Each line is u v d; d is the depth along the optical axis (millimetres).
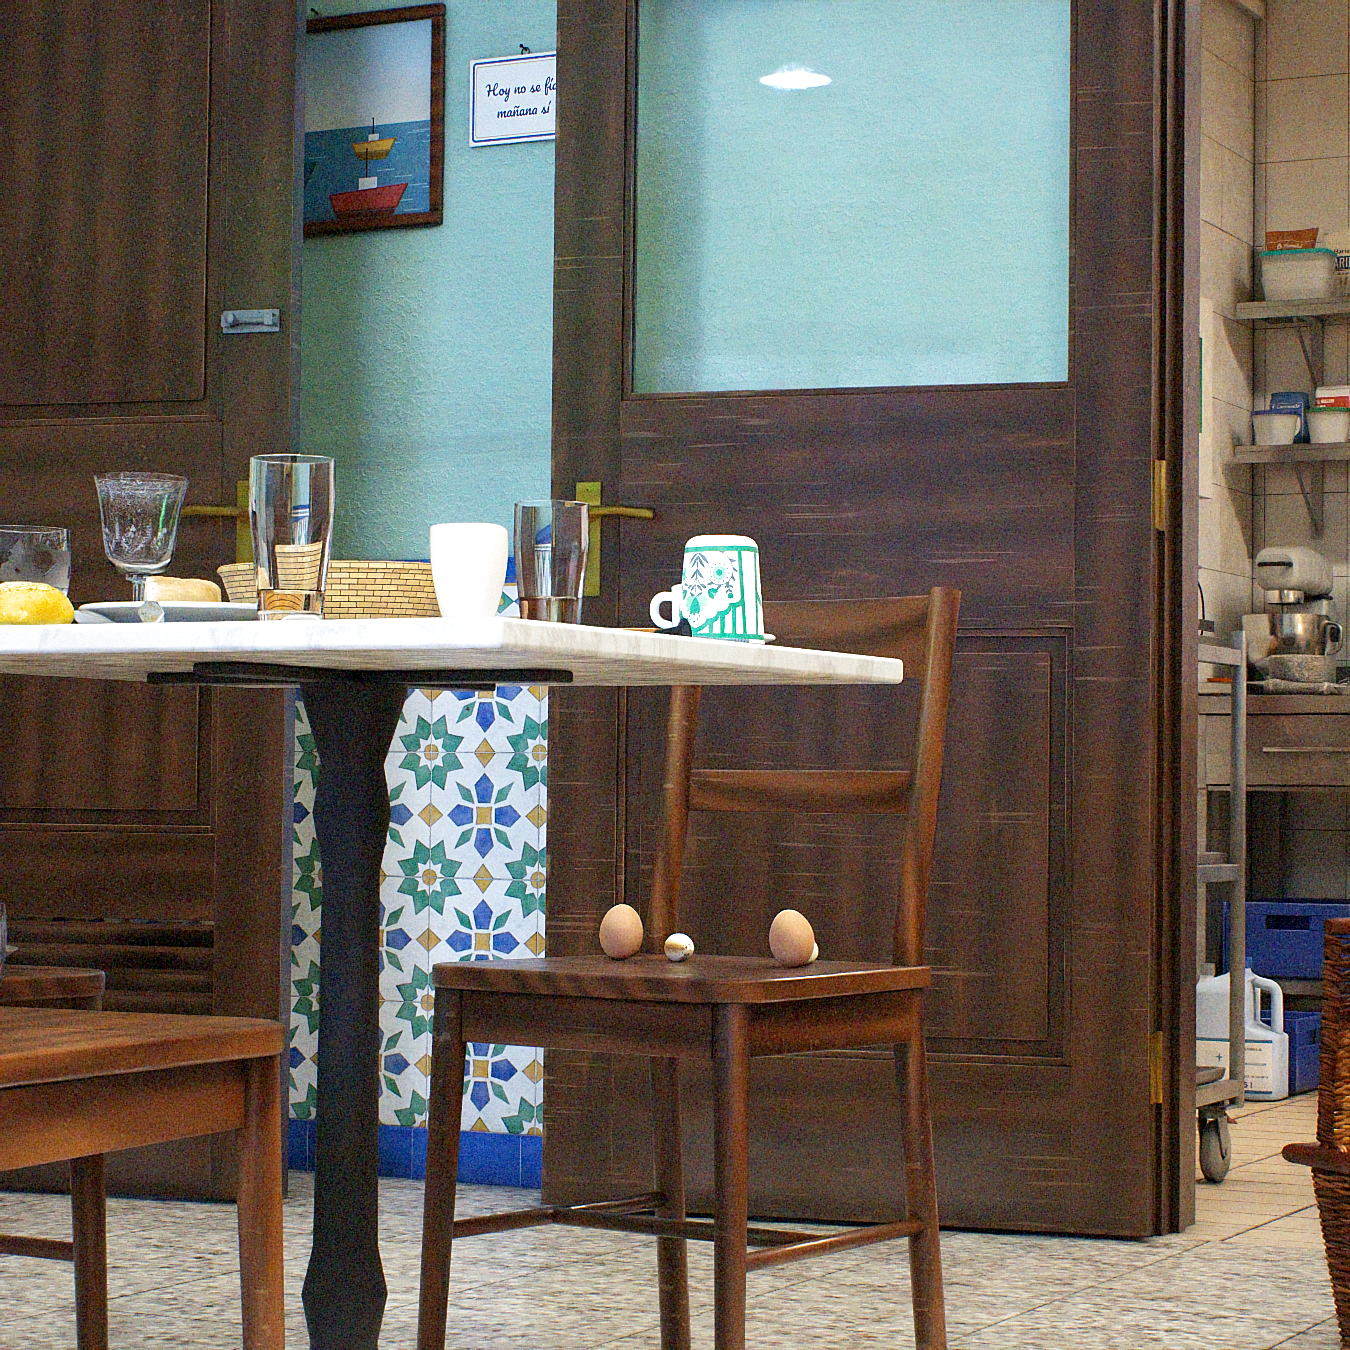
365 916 2632
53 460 4858
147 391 4820
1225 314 7550
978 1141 4504
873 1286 4007
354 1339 2611
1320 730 6973
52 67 4892
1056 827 4501
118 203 4848
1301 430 7582
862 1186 4552
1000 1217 4490
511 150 5062
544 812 4986
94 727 4824
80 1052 2072
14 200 4902
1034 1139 4480
